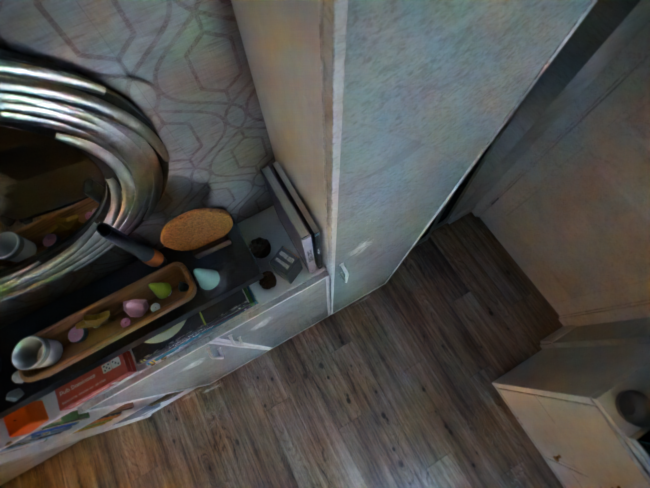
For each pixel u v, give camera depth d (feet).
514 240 6.383
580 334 5.458
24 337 2.582
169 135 2.038
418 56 1.068
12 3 1.193
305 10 0.884
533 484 5.395
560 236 5.346
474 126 1.826
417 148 1.688
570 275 5.552
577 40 3.208
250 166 2.714
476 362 6.067
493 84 1.508
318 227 2.461
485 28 1.121
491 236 6.903
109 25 1.398
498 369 6.012
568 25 1.394
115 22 1.399
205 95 1.926
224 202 2.970
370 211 2.172
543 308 6.359
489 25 1.118
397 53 1.005
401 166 1.784
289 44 1.121
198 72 1.782
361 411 5.855
